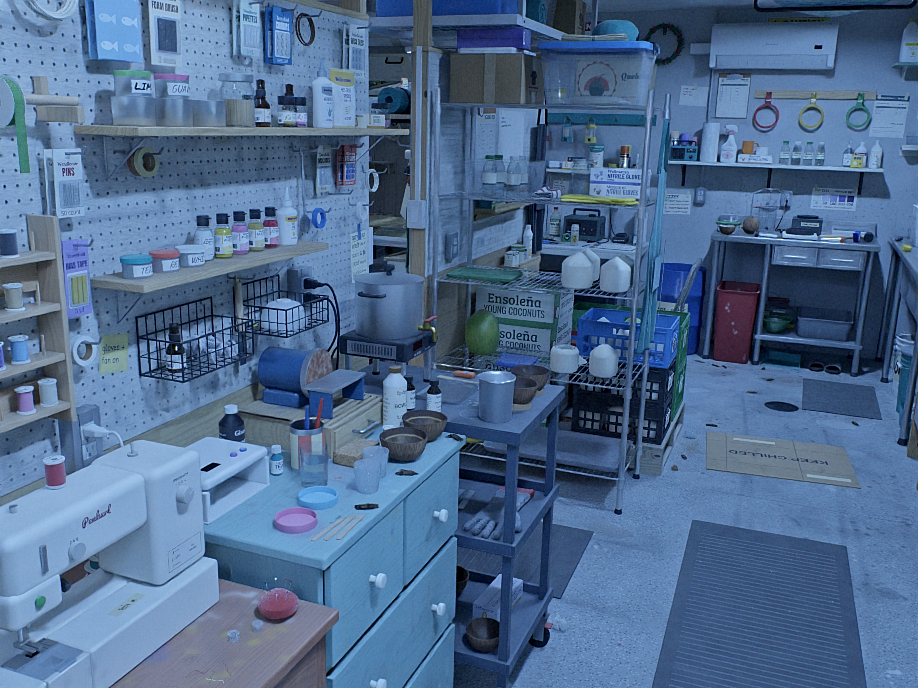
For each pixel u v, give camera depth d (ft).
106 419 5.573
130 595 4.535
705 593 9.926
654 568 10.496
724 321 19.693
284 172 7.138
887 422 16.037
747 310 19.437
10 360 4.828
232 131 5.657
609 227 22.247
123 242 5.529
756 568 10.523
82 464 5.275
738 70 20.253
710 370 19.194
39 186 4.872
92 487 4.251
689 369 19.230
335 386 6.635
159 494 4.490
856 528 11.699
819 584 10.189
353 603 5.456
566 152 22.223
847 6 13.555
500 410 7.117
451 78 11.669
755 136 20.441
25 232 4.821
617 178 11.796
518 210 15.785
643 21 20.797
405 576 6.235
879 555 10.966
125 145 5.447
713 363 19.775
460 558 10.578
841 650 8.899
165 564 4.600
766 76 20.058
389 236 21.762
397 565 6.050
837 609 9.664
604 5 19.936
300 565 5.116
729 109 20.493
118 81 4.999
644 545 11.068
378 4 11.889
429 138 11.735
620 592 9.934
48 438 5.146
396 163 34.077
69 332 5.176
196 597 4.781
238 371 6.873
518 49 11.448
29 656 4.004
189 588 4.712
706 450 14.354
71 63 4.979
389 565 5.918
